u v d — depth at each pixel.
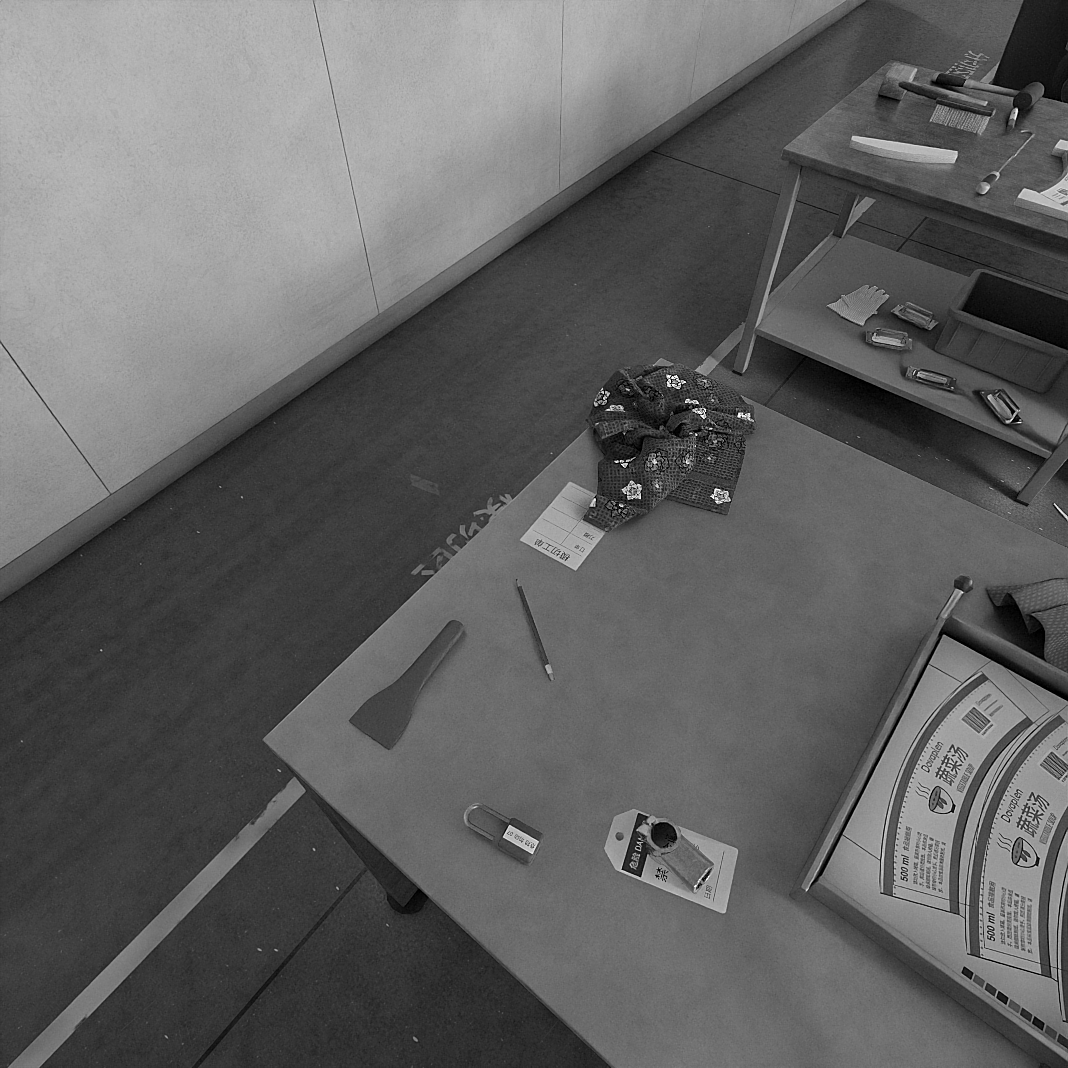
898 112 2.199
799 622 1.055
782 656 1.022
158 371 2.157
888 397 2.629
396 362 2.761
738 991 0.779
